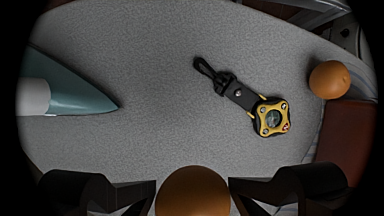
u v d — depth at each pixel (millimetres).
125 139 208
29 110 117
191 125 211
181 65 203
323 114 218
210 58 204
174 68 203
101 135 206
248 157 219
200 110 210
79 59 195
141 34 197
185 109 209
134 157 211
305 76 213
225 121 213
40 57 165
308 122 220
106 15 192
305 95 216
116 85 201
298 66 212
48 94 132
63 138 203
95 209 52
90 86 182
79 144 205
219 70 206
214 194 89
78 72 190
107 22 193
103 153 208
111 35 195
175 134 211
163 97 206
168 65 202
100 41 195
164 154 213
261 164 222
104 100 181
